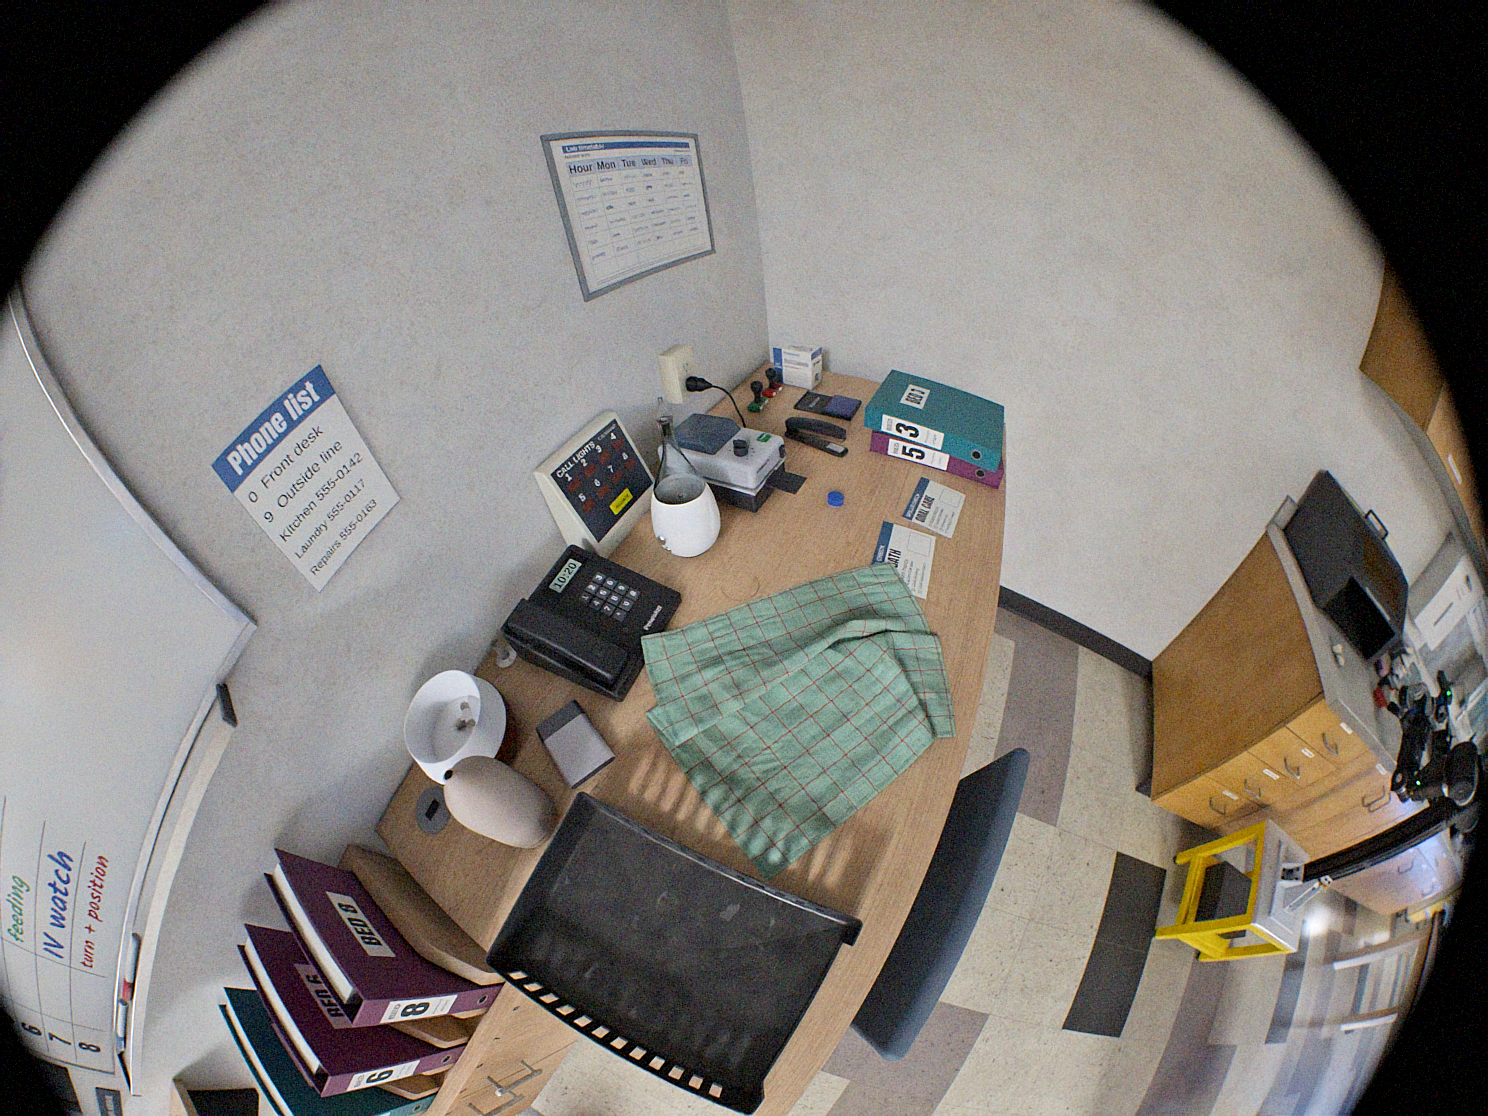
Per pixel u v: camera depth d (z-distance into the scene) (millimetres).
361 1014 245
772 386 1007
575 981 424
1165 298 362
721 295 838
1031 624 1411
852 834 491
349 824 506
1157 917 750
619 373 708
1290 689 374
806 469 840
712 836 513
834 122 450
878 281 807
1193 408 497
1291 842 361
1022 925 906
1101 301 494
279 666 360
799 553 723
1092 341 591
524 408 571
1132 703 1166
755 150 589
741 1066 352
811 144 528
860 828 493
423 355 384
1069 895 908
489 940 458
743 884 474
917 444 787
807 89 384
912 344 917
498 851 525
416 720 543
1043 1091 573
